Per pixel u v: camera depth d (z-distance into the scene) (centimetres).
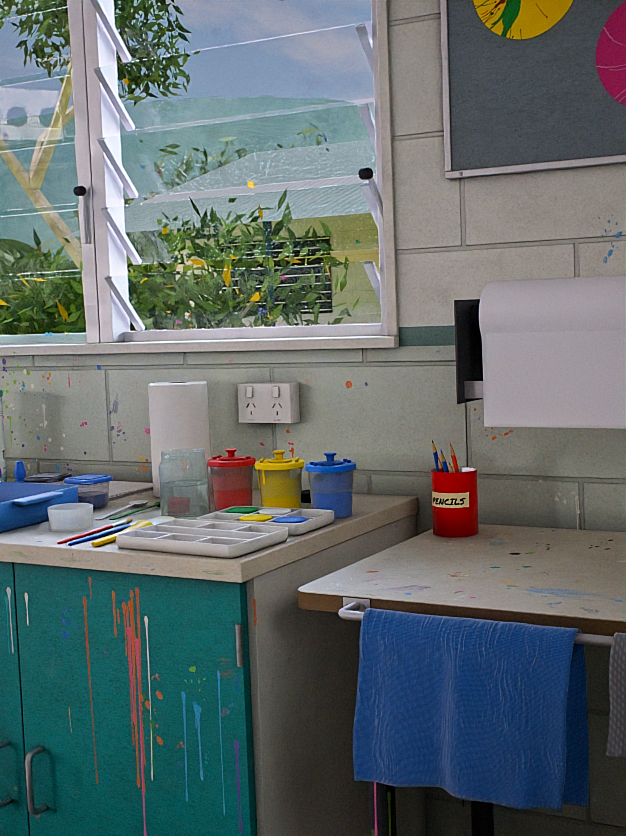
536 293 187.1
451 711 147.9
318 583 169.7
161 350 241.2
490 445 211.3
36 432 261.8
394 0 212.3
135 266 534.8
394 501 213.9
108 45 252.8
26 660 190.8
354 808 198.7
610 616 146.1
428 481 217.7
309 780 185.3
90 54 251.0
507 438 209.7
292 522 185.4
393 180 215.5
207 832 176.6
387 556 186.3
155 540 175.6
